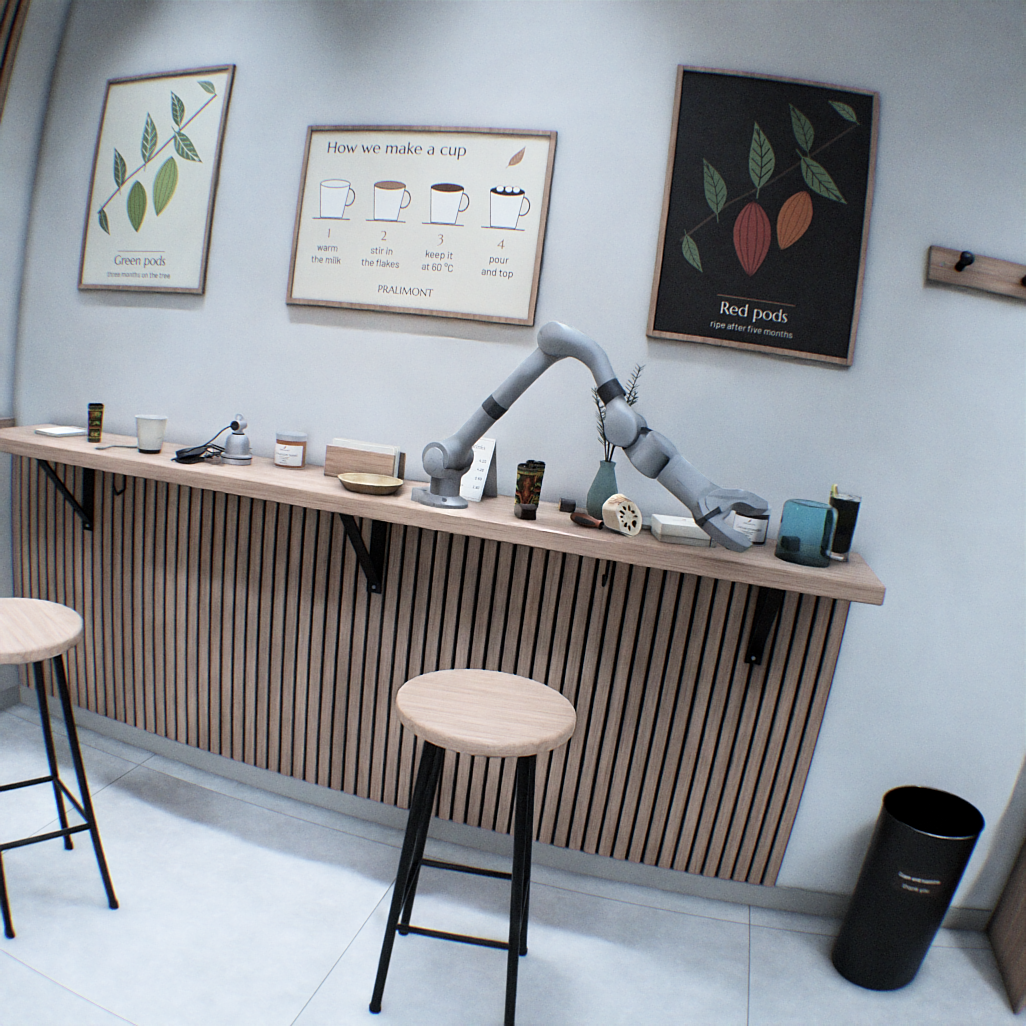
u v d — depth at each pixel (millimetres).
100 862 1629
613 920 1918
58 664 1530
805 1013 1585
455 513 1704
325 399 2076
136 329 2186
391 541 2078
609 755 2031
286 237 2031
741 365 1817
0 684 2429
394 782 2196
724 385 1834
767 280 1763
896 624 1821
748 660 1901
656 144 1776
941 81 1582
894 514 1784
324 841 2110
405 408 2028
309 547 2138
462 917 1872
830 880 1959
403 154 1914
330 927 1763
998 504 1718
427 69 1870
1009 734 1787
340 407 2070
